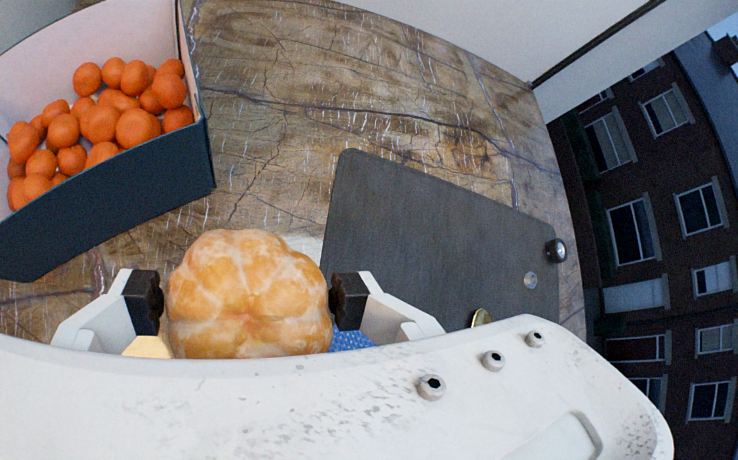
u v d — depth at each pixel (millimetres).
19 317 162
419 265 471
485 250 549
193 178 284
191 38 383
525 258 603
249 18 447
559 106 1180
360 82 523
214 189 358
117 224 254
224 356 74
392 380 57
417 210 497
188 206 336
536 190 701
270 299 84
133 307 66
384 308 97
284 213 397
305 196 418
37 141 175
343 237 424
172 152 217
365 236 441
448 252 505
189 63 225
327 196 434
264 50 446
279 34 469
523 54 742
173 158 226
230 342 76
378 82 544
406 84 579
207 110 376
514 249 591
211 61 394
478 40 704
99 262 257
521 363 69
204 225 341
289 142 427
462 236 530
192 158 247
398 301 100
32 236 141
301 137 438
